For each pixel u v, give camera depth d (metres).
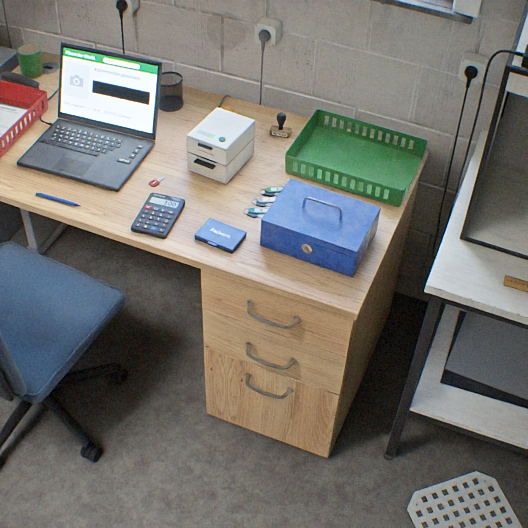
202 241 1.961
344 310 1.825
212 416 2.452
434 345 2.321
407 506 2.248
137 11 2.476
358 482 2.302
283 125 2.278
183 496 2.245
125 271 2.886
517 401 2.176
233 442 2.387
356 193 2.116
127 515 2.190
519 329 2.367
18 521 2.150
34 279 2.205
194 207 2.057
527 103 2.104
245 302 1.981
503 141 2.167
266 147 2.256
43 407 2.440
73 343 2.058
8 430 2.267
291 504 2.242
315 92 2.431
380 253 1.962
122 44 2.506
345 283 1.883
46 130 2.253
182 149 2.234
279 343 2.038
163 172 2.156
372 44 2.232
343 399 2.200
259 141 2.275
